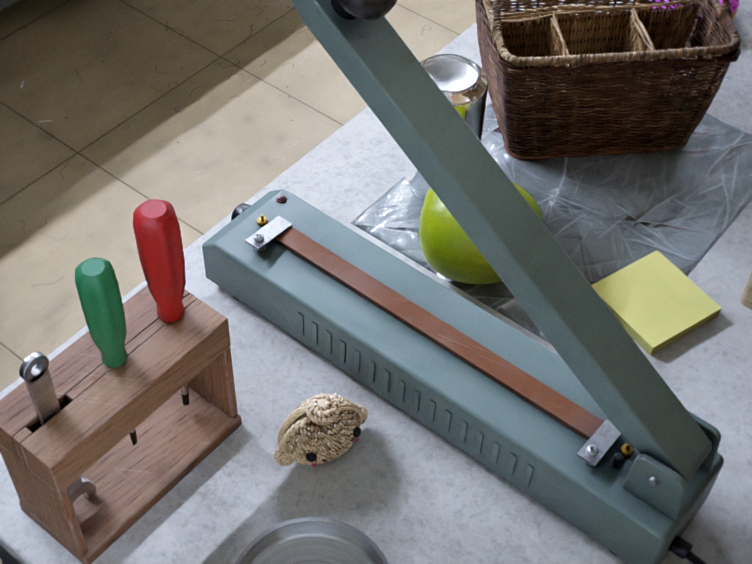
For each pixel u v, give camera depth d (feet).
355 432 2.676
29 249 6.713
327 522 2.534
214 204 6.996
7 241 6.751
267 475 2.693
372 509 2.639
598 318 2.346
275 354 2.933
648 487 2.402
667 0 3.819
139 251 2.296
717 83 3.306
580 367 2.351
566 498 2.536
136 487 2.619
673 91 3.622
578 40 3.431
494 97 3.490
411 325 2.737
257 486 2.673
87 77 7.781
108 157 7.255
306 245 2.898
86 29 8.138
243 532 2.593
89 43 8.031
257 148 7.343
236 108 7.601
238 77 7.818
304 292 2.815
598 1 3.614
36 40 8.040
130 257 6.689
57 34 8.092
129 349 2.425
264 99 7.669
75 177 7.127
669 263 3.129
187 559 2.545
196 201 7.010
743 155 3.481
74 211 6.929
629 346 2.367
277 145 7.366
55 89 7.689
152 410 2.427
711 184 3.393
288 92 7.723
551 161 3.444
